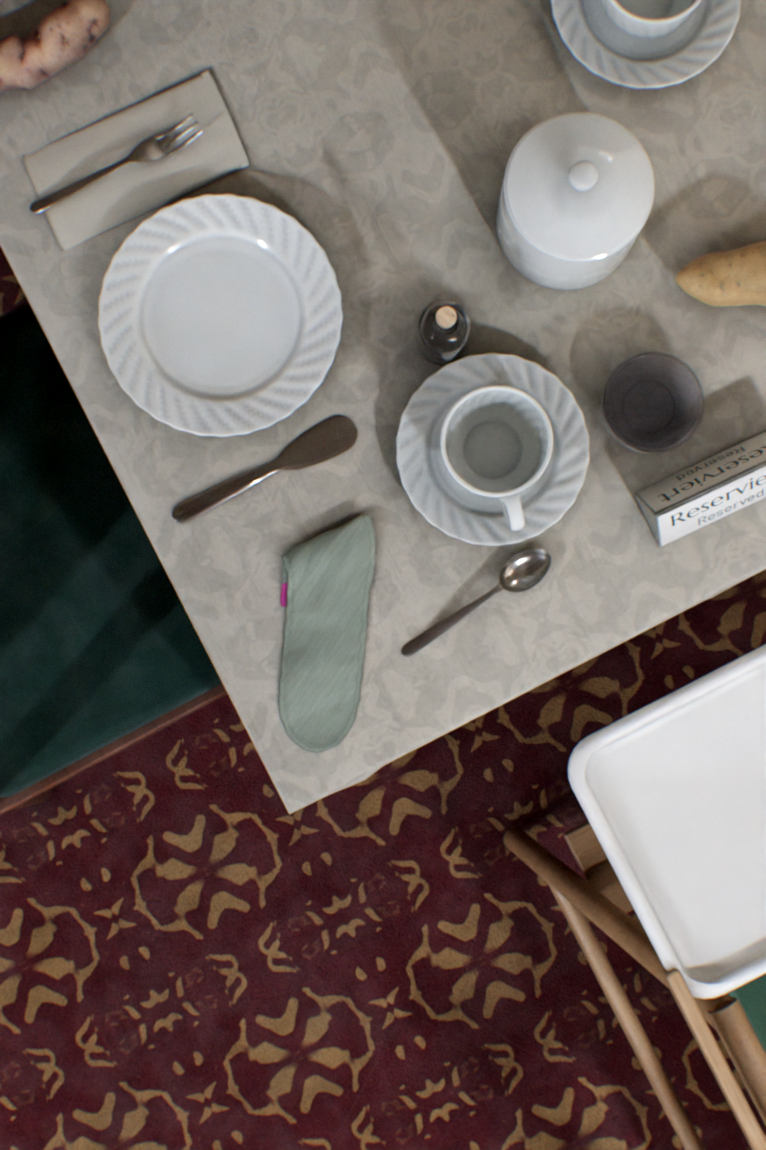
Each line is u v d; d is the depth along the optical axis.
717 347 1.460
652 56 1.461
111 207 1.463
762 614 2.203
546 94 1.469
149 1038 2.182
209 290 1.455
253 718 1.448
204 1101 2.179
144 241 1.446
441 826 2.193
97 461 1.734
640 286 1.462
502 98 1.469
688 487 1.425
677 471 1.456
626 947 1.679
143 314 1.452
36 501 1.733
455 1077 2.180
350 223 1.465
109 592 1.729
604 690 2.200
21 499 1.733
